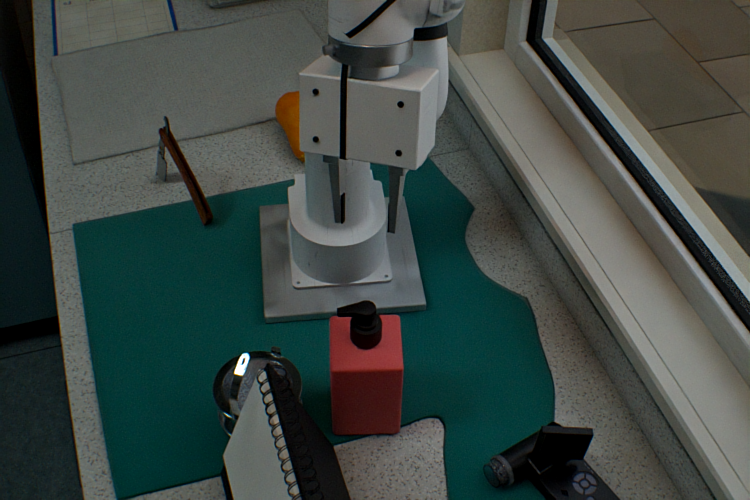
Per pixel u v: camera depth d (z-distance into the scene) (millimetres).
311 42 1644
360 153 874
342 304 1196
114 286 1205
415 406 1107
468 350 1174
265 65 1587
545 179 1264
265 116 1482
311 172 1129
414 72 872
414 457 1057
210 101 1505
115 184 1352
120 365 1113
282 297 1197
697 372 1040
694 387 1024
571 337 1203
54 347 2214
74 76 1531
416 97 835
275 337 1167
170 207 1323
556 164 1289
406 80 851
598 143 1263
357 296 1207
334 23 824
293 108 1414
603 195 1249
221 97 1513
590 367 1169
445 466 1050
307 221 1191
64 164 1376
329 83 851
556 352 1184
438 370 1148
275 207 1317
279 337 1167
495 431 1088
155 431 1050
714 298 1069
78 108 1468
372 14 804
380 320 996
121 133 1430
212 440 1049
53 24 1647
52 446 2012
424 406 1108
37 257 2019
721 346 1070
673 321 1094
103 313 1170
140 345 1139
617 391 1144
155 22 1666
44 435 2030
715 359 1056
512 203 1344
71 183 1347
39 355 2192
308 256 1193
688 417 994
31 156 1953
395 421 1057
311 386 1116
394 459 1053
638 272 1149
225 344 1152
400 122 850
